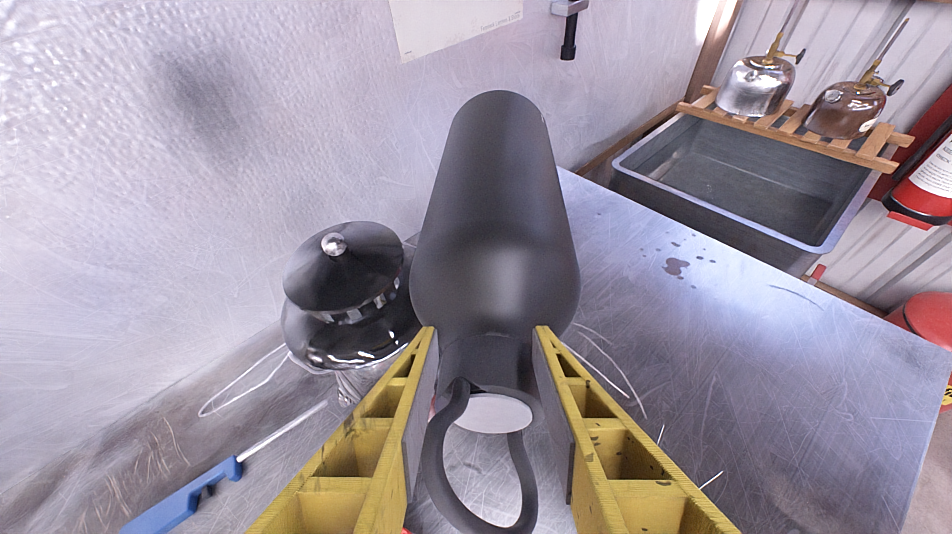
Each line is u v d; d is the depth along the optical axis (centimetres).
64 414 46.3
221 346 56.7
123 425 50.7
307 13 40.9
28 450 45.6
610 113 99.8
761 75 86.6
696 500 5.4
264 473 44.8
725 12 108.3
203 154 41.5
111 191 37.7
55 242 36.8
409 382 8.7
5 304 36.7
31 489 45.8
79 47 31.0
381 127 55.0
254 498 43.0
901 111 102.4
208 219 45.6
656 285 58.6
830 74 109.5
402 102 55.1
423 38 51.6
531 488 12.2
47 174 33.8
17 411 42.5
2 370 39.4
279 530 5.4
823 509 37.2
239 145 43.5
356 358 26.9
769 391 45.7
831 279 140.0
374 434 7.2
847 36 102.5
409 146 60.4
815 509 37.3
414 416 7.7
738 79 90.1
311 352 27.5
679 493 5.5
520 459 12.5
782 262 70.4
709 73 126.1
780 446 41.5
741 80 89.5
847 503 37.3
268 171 47.4
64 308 40.3
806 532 36.1
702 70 120.4
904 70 97.8
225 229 47.6
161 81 35.8
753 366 48.1
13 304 37.1
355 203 59.3
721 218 75.1
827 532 35.9
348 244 27.8
